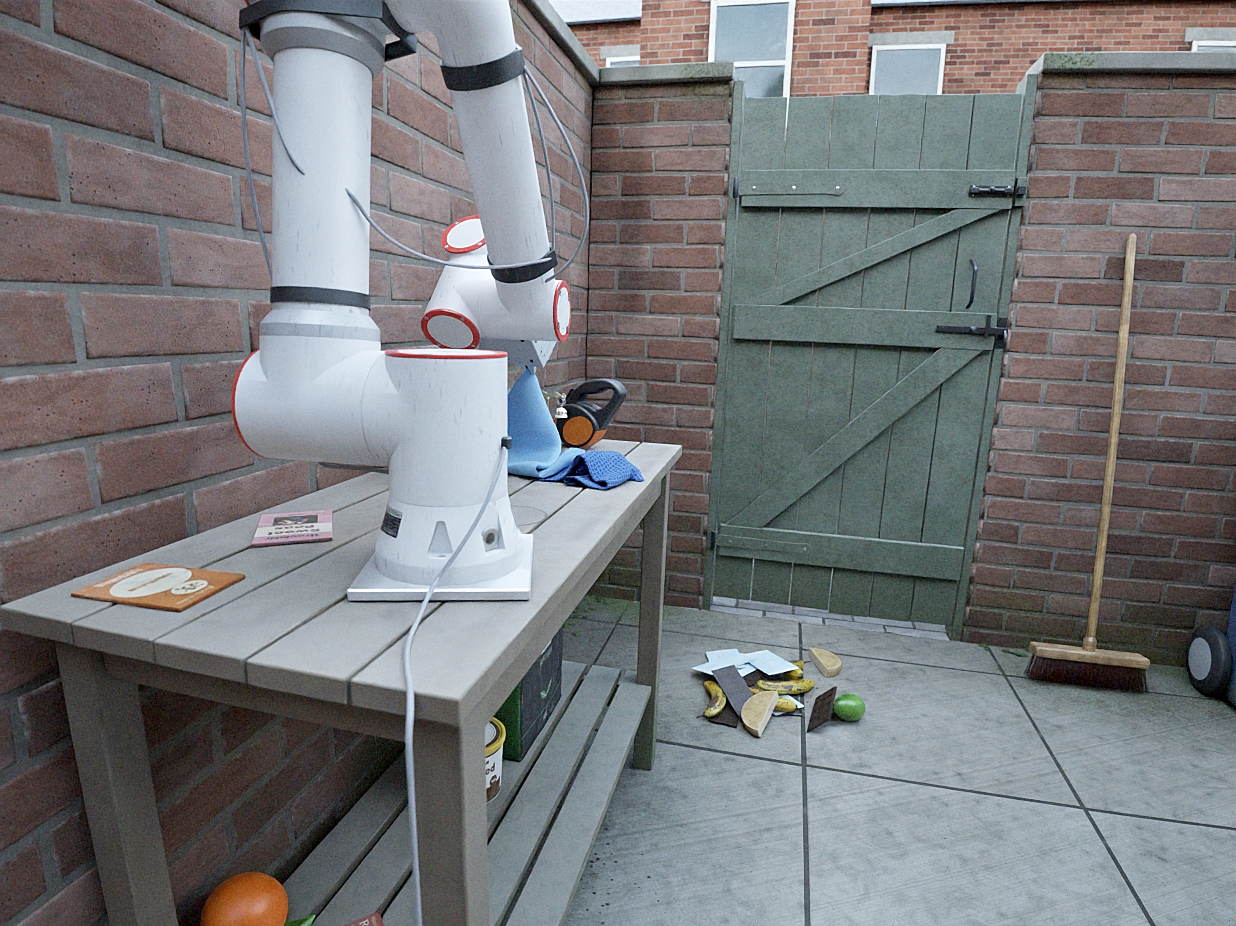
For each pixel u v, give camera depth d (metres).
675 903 1.187
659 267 2.234
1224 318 1.872
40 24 0.577
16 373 0.591
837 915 1.166
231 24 0.780
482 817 0.572
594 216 2.249
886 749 1.649
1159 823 1.394
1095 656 1.916
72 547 0.653
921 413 2.128
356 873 0.960
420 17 0.619
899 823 1.395
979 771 1.569
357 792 1.182
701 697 1.863
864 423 2.157
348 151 0.636
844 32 6.254
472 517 0.641
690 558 2.407
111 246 0.667
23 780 0.618
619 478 1.074
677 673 1.987
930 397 2.112
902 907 1.184
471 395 0.619
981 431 2.102
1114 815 1.421
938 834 1.364
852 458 2.207
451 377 0.608
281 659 0.512
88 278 0.647
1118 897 1.202
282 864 0.997
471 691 0.486
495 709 0.609
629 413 2.353
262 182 0.858
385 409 0.620
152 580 0.635
